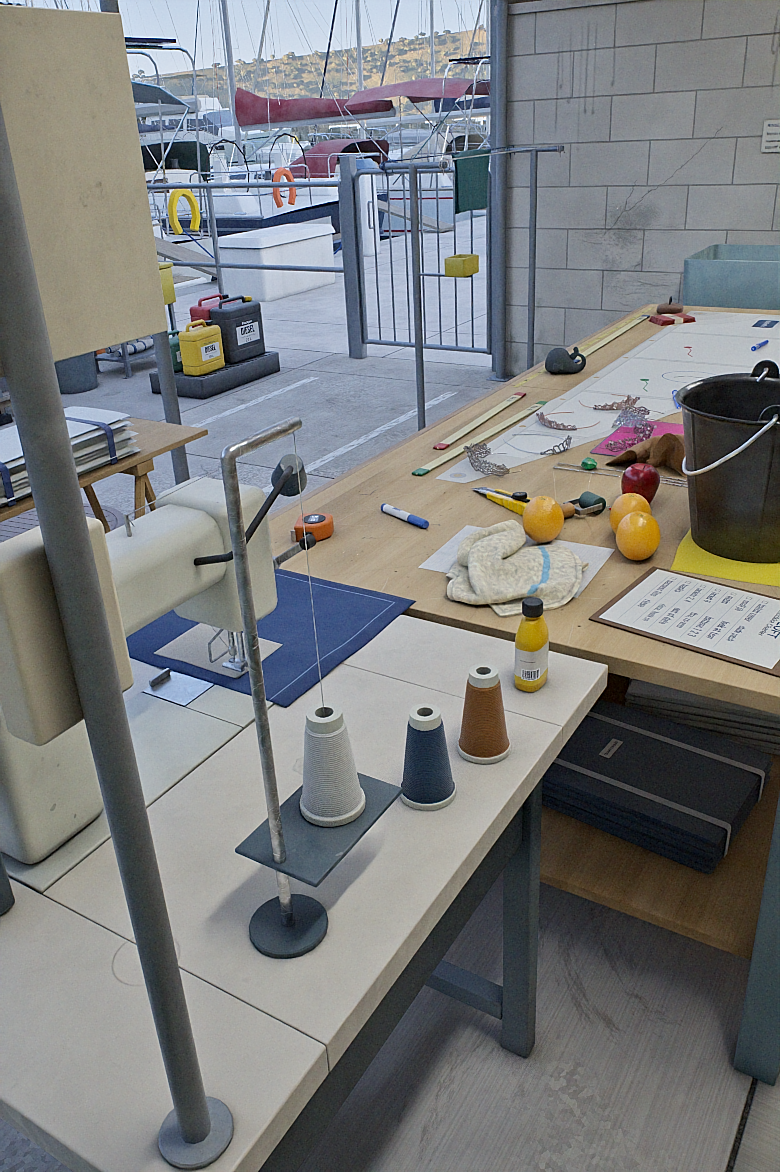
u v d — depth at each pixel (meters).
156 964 0.657
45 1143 0.780
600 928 1.948
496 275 5.727
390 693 1.325
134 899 0.631
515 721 1.249
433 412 5.397
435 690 1.328
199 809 1.120
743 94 4.724
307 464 4.687
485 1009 1.691
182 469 3.652
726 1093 1.611
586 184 5.299
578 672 1.350
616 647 1.407
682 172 5.015
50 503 0.504
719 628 1.433
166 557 1.135
